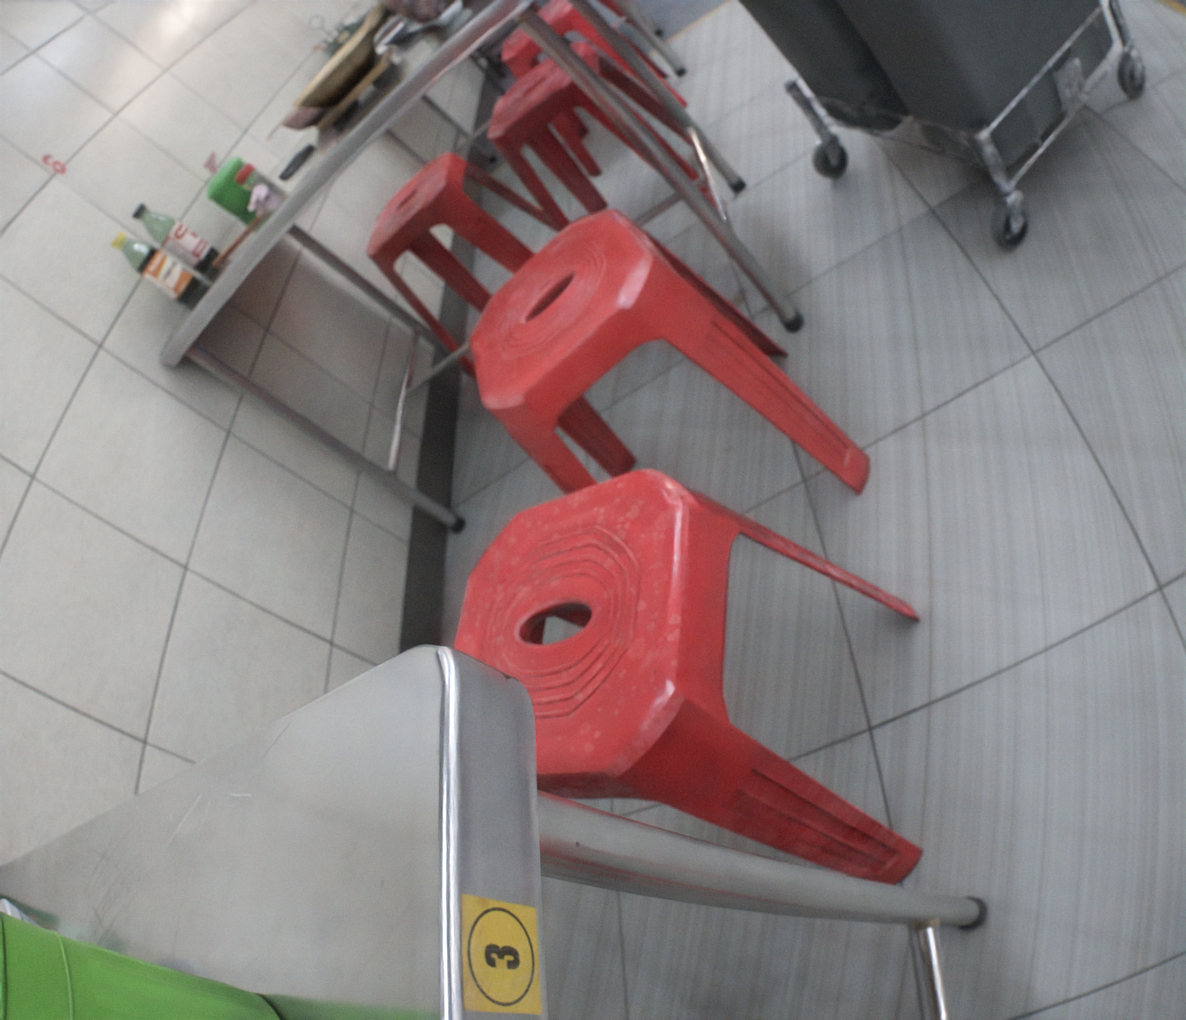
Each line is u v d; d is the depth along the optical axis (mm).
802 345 1273
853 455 1046
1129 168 943
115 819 369
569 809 262
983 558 885
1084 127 1039
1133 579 730
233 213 1452
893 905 469
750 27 2047
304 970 200
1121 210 930
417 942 177
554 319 923
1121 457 801
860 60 1083
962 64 849
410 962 175
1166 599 691
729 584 1142
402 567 1555
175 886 281
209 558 1175
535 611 691
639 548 639
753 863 344
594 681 603
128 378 1168
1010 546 865
